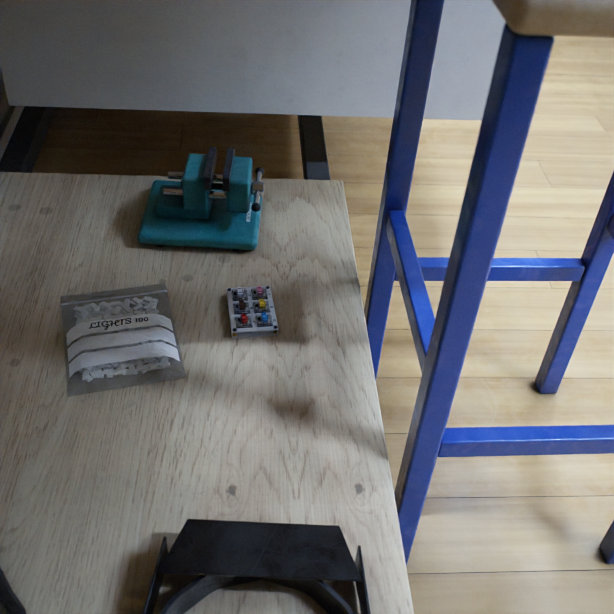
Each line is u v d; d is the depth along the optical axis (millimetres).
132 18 819
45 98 872
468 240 478
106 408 655
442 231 1151
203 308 755
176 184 882
